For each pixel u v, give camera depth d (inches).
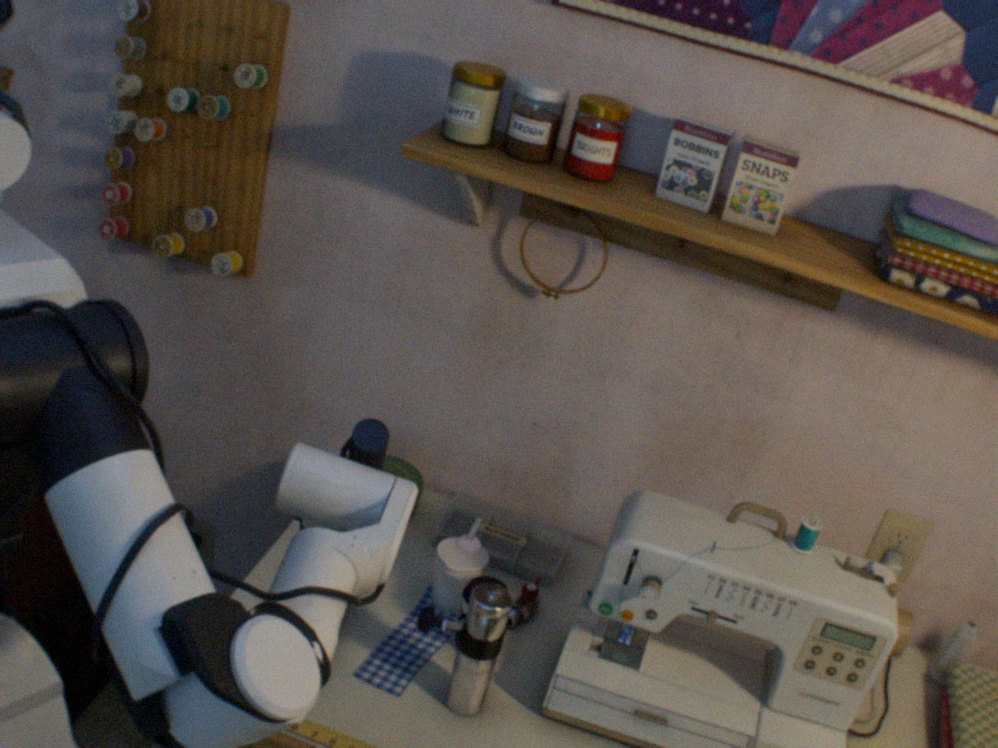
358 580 36.80
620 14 57.89
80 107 69.72
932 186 57.62
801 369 63.98
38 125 71.17
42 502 70.17
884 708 62.35
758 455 66.94
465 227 66.05
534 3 59.49
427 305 68.83
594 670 55.75
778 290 61.81
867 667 52.71
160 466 32.64
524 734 55.39
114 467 30.00
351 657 57.76
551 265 65.58
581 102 56.26
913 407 62.99
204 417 77.11
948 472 63.97
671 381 66.52
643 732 55.22
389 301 69.42
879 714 61.79
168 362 76.05
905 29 53.53
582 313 66.29
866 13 53.75
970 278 53.04
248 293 71.97
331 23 62.98
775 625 53.13
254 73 62.90
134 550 29.27
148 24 65.28
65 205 73.17
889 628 51.53
